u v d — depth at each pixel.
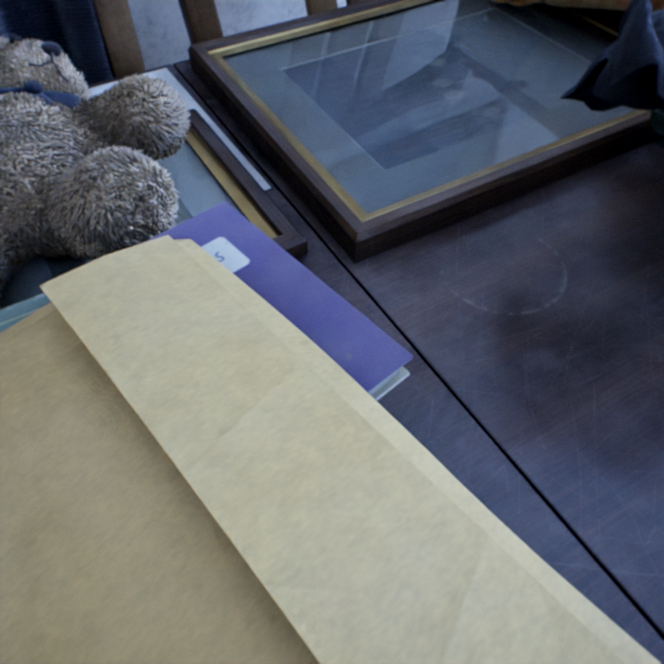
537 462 0.307
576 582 0.270
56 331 0.236
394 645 0.152
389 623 0.156
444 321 0.368
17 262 0.362
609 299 0.379
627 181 0.456
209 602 0.174
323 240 0.418
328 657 0.149
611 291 0.383
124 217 0.313
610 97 0.311
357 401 0.214
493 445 0.313
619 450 0.311
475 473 0.303
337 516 0.175
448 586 0.164
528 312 0.372
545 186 0.453
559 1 0.558
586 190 0.450
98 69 0.585
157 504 0.192
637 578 0.271
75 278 0.236
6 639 0.175
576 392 0.334
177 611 0.173
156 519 0.189
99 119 0.380
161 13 0.723
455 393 0.335
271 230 0.405
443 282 0.390
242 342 0.221
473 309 0.374
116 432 0.208
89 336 0.217
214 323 0.226
